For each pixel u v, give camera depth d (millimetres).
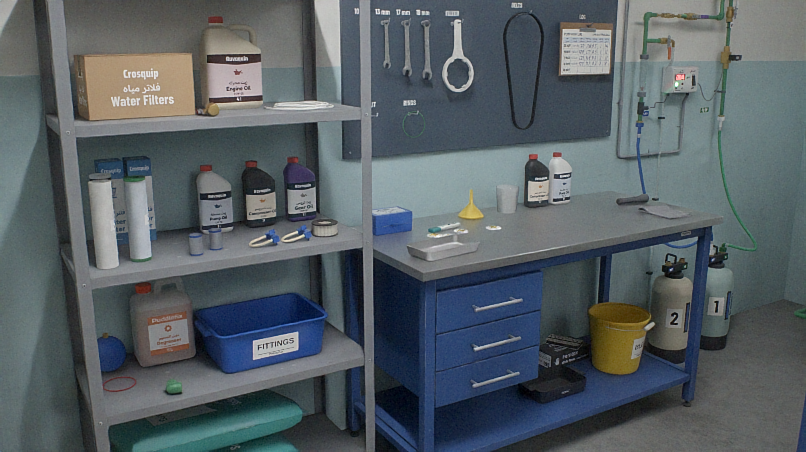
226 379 2350
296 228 2553
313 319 2480
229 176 2626
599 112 3454
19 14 2183
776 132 4244
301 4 2631
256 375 2379
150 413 2173
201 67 2326
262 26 2575
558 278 3566
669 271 3643
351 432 3060
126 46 2359
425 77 2932
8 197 2271
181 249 2295
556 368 3200
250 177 2516
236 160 2627
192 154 2542
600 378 3203
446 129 3034
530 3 3121
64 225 2360
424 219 3022
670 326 3662
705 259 3106
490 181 3231
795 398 3329
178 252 2262
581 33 3252
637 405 3291
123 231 2346
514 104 3187
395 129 2911
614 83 3494
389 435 2751
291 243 2362
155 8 2381
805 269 4496
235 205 2659
